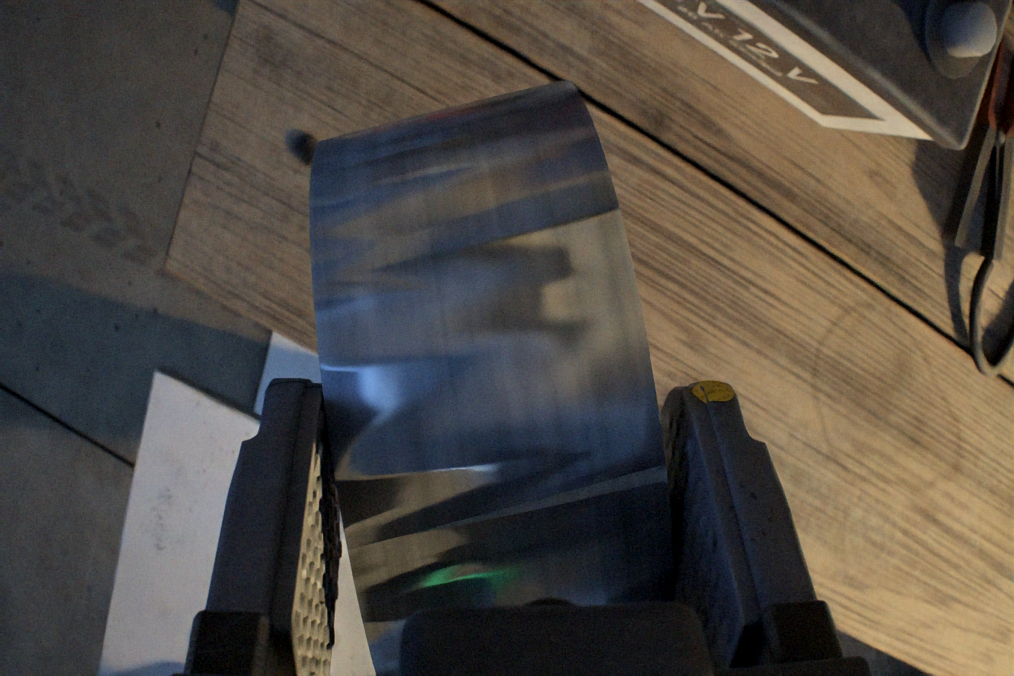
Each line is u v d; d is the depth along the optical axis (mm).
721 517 130
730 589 123
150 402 536
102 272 1352
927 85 324
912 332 507
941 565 540
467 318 144
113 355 1379
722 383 151
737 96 474
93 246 1343
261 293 479
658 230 486
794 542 127
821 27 317
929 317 507
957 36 303
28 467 1406
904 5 317
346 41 456
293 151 465
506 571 145
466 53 461
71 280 1351
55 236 1335
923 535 535
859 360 508
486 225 150
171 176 1331
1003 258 503
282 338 1379
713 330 499
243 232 471
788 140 481
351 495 140
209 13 1287
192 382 544
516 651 78
